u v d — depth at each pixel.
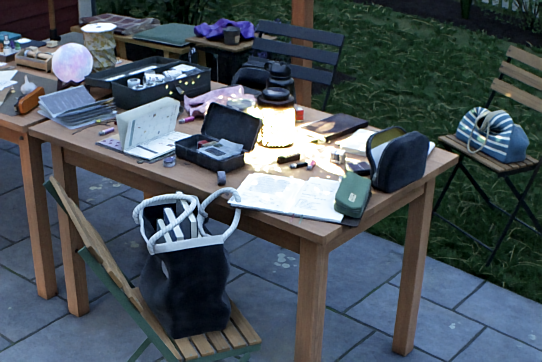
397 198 2.319
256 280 3.368
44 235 3.151
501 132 3.218
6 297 3.325
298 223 2.157
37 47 3.621
